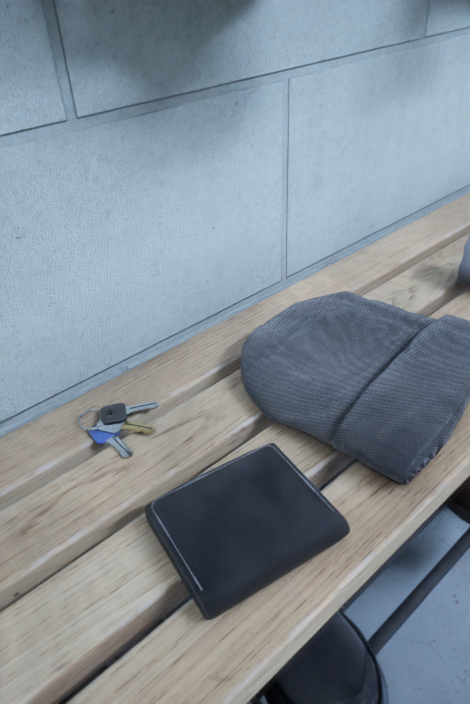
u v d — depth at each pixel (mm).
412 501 401
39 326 464
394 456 402
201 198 523
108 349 525
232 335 577
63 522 399
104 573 365
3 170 392
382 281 678
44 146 404
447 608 794
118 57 413
